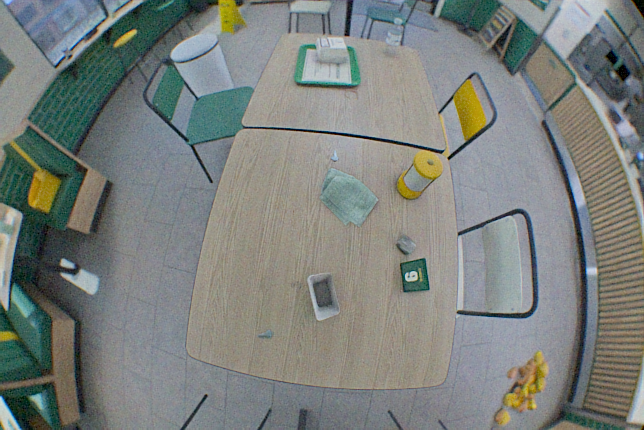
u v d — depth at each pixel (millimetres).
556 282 1190
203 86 1277
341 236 587
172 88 898
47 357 658
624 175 629
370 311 526
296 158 661
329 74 789
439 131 704
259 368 481
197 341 498
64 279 1224
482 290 1223
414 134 695
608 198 857
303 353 495
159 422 926
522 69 1863
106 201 1457
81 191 1146
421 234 586
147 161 1564
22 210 976
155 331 1155
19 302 691
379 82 781
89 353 1041
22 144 628
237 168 654
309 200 618
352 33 2145
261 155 667
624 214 655
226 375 1089
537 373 902
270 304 534
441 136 696
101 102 1820
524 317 448
